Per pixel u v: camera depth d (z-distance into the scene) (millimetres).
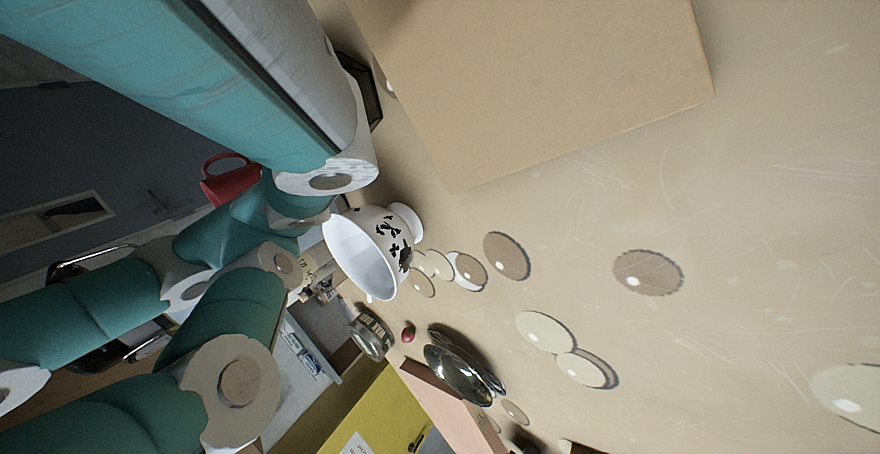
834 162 92
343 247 271
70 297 54
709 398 167
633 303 166
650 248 143
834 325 114
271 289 59
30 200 1291
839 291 108
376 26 160
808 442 144
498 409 374
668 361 171
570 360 229
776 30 86
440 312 334
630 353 186
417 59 154
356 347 1855
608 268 164
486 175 166
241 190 411
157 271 65
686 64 91
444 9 131
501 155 152
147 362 1210
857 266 101
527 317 235
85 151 1445
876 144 86
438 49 143
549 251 185
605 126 114
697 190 119
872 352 111
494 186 186
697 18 95
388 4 148
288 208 57
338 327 2055
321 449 1402
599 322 189
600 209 149
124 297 58
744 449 169
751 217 113
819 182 97
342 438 1476
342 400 1667
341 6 189
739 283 127
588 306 188
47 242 1292
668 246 138
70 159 1404
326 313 2024
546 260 191
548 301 210
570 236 169
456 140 166
